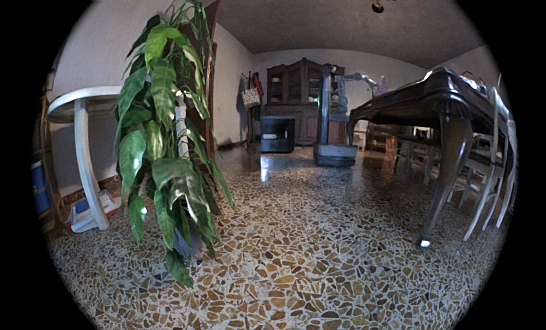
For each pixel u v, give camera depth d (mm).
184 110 881
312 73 3214
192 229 423
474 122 357
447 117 247
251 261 438
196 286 301
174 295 243
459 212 426
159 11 745
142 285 222
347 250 466
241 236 565
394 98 713
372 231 549
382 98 908
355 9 1254
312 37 2491
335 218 688
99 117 620
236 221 667
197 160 1450
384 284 273
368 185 1091
